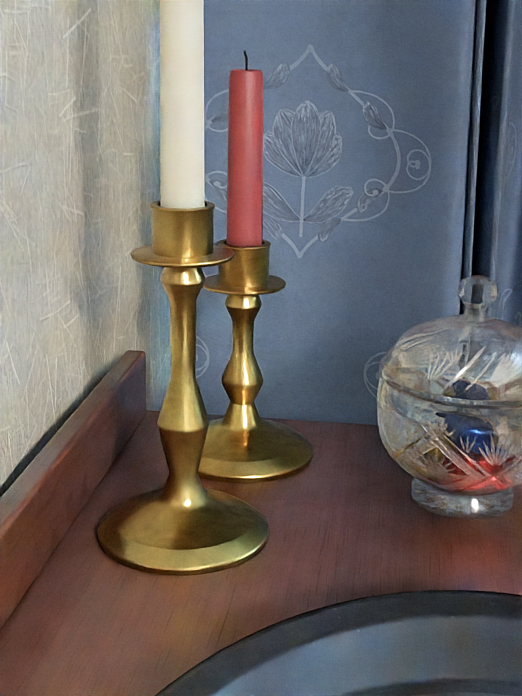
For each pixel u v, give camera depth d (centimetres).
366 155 75.2
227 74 74.8
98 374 70.4
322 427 71.0
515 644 44.9
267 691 41.7
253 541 54.3
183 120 49.2
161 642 46.7
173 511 54.4
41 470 52.6
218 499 56.3
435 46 69.7
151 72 80.1
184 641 46.8
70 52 61.0
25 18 53.7
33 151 55.9
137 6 75.0
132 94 75.0
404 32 71.5
